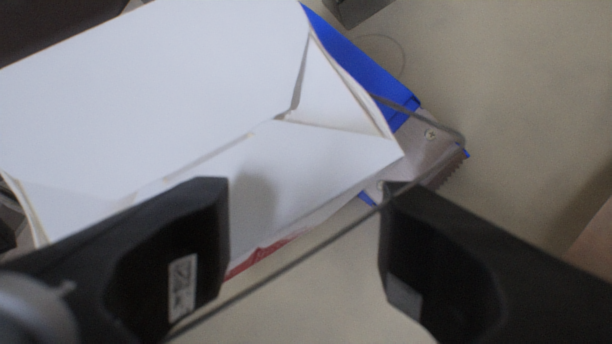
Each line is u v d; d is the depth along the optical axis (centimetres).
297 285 31.0
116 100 15.8
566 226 27.0
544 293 8.0
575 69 31.0
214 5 17.3
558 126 29.7
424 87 34.4
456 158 28.7
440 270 10.5
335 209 21.5
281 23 17.3
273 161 15.6
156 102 15.9
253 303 31.5
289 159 15.7
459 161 28.8
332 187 15.4
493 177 29.7
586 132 29.0
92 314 7.1
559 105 30.3
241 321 31.2
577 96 30.2
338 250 31.1
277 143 15.8
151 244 9.8
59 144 15.2
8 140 15.1
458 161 28.7
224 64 16.6
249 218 14.9
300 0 43.1
